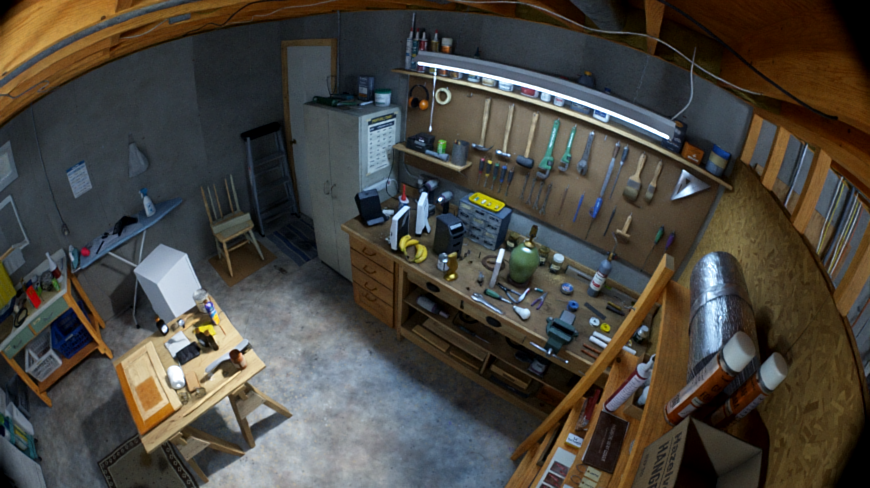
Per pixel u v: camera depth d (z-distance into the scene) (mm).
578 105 1435
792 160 784
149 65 1737
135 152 1952
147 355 1328
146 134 2026
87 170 1606
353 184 2317
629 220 1579
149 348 1360
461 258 2016
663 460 331
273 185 3365
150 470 1255
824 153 312
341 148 2221
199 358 1443
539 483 959
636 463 404
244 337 2404
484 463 1794
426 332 2385
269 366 2233
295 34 2555
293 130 3266
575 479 671
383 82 2253
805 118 498
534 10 1400
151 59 1723
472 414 2097
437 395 2210
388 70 2173
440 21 1749
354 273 2491
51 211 1347
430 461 1798
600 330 1624
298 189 3728
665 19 1007
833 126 299
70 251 1483
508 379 2099
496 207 2046
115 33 474
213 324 1644
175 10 611
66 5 159
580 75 1440
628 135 1283
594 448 741
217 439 1454
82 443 1083
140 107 1857
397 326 2476
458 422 2042
